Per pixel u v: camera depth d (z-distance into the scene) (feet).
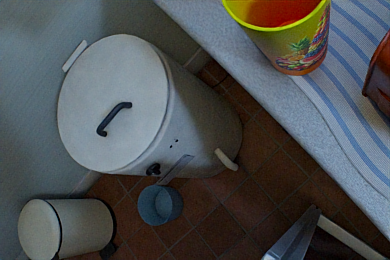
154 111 2.247
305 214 2.484
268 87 1.100
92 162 2.411
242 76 1.146
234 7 0.807
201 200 4.205
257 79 1.119
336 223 3.198
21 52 2.492
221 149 3.412
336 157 0.981
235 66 1.159
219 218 4.075
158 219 4.259
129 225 4.585
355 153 0.956
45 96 3.044
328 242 3.518
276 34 0.705
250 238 3.889
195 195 4.247
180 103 2.408
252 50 1.141
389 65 0.653
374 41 0.971
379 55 0.657
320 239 3.559
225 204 4.071
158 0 1.348
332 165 0.984
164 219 4.320
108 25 2.924
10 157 3.303
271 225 3.806
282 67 0.990
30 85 2.814
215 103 3.183
